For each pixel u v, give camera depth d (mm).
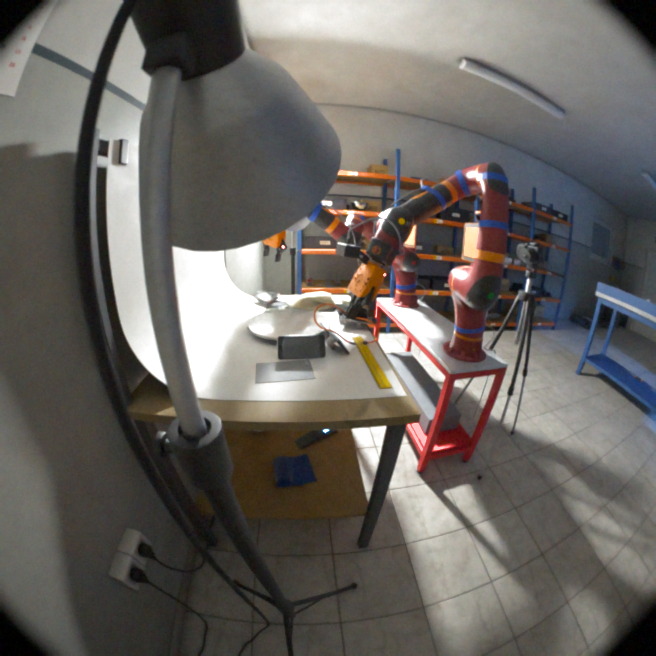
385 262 705
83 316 390
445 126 2504
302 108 152
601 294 1579
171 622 355
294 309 1082
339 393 593
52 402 283
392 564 718
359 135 2542
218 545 760
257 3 696
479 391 1819
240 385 608
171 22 52
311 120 165
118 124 370
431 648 351
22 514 132
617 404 1336
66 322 338
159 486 107
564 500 779
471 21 668
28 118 122
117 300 450
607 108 740
